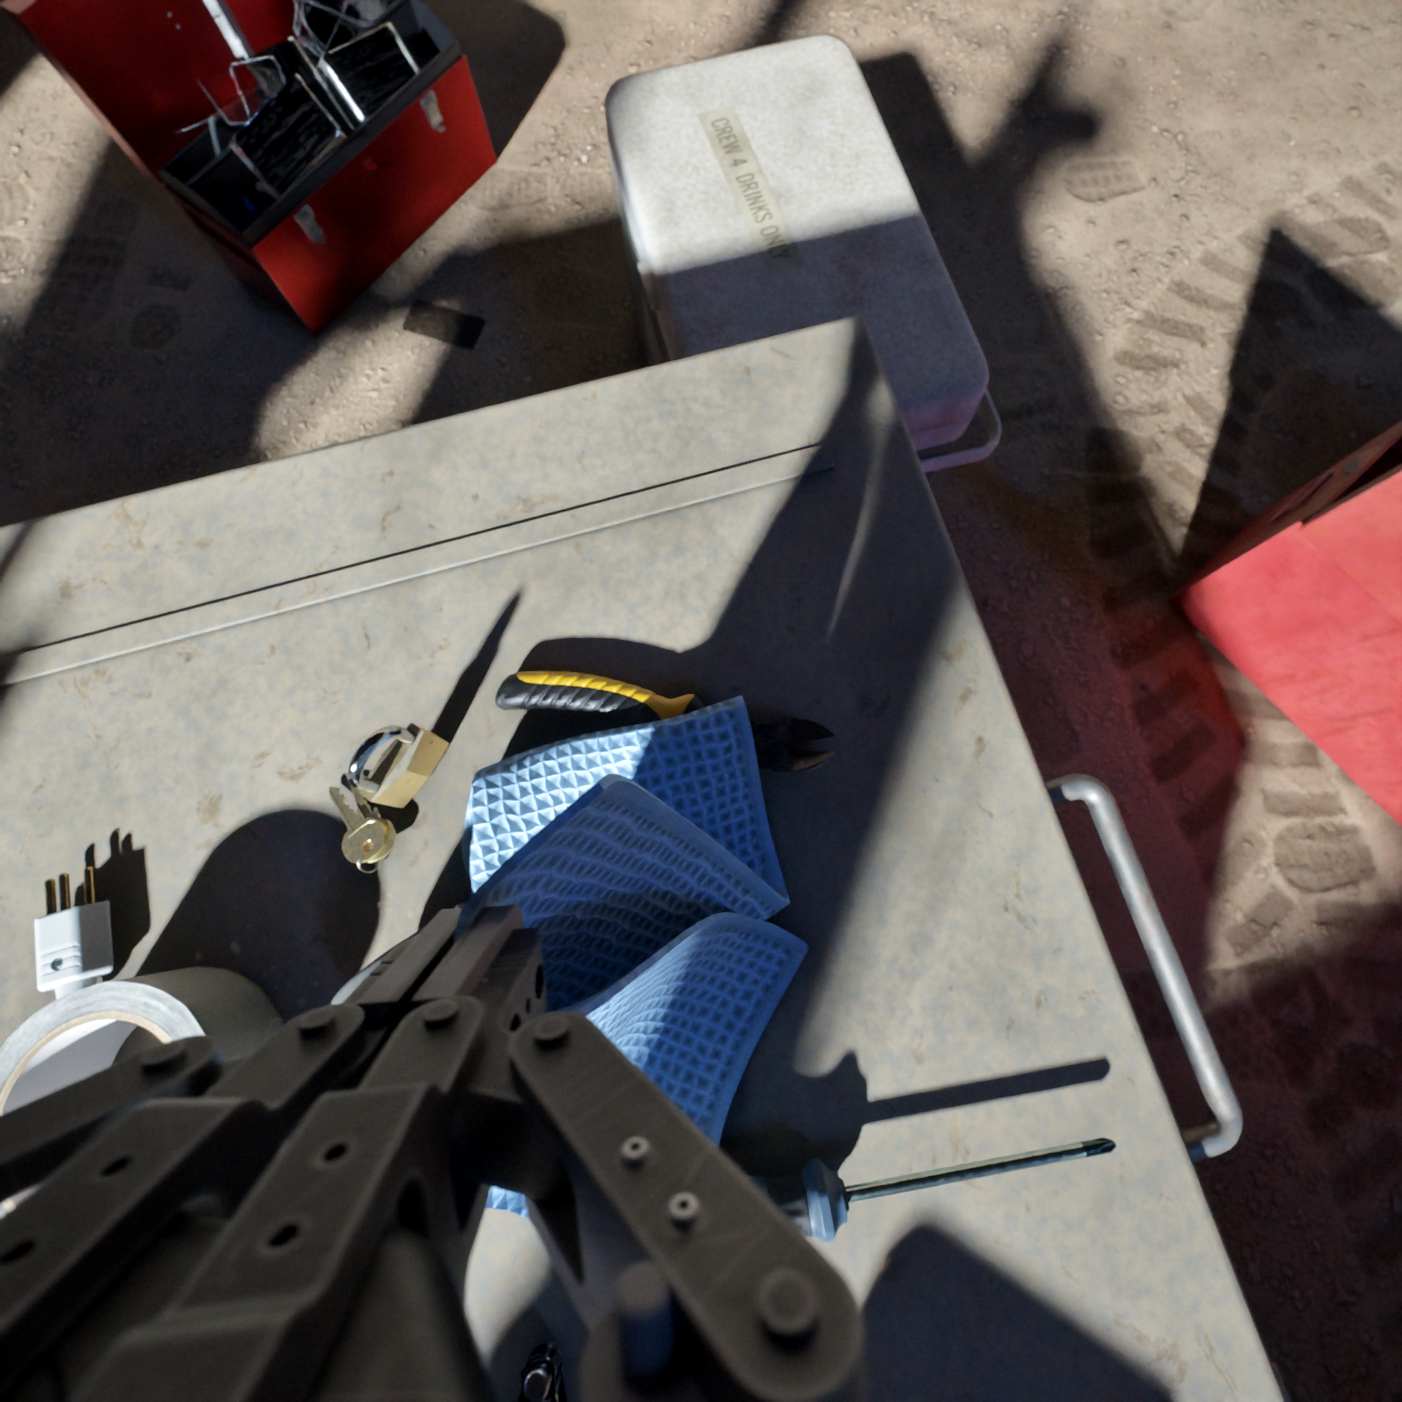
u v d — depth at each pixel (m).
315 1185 0.062
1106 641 1.075
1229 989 0.955
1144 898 0.350
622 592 0.371
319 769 0.347
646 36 1.376
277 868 0.335
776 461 0.387
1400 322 1.220
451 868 0.336
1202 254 1.254
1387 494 0.713
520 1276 0.295
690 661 0.362
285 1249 0.056
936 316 0.762
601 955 0.254
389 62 1.074
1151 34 1.383
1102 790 0.363
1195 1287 0.295
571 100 1.335
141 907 0.331
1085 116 1.332
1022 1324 0.292
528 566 0.374
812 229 0.790
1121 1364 0.289
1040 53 1.370
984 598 1.092
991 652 0.364
